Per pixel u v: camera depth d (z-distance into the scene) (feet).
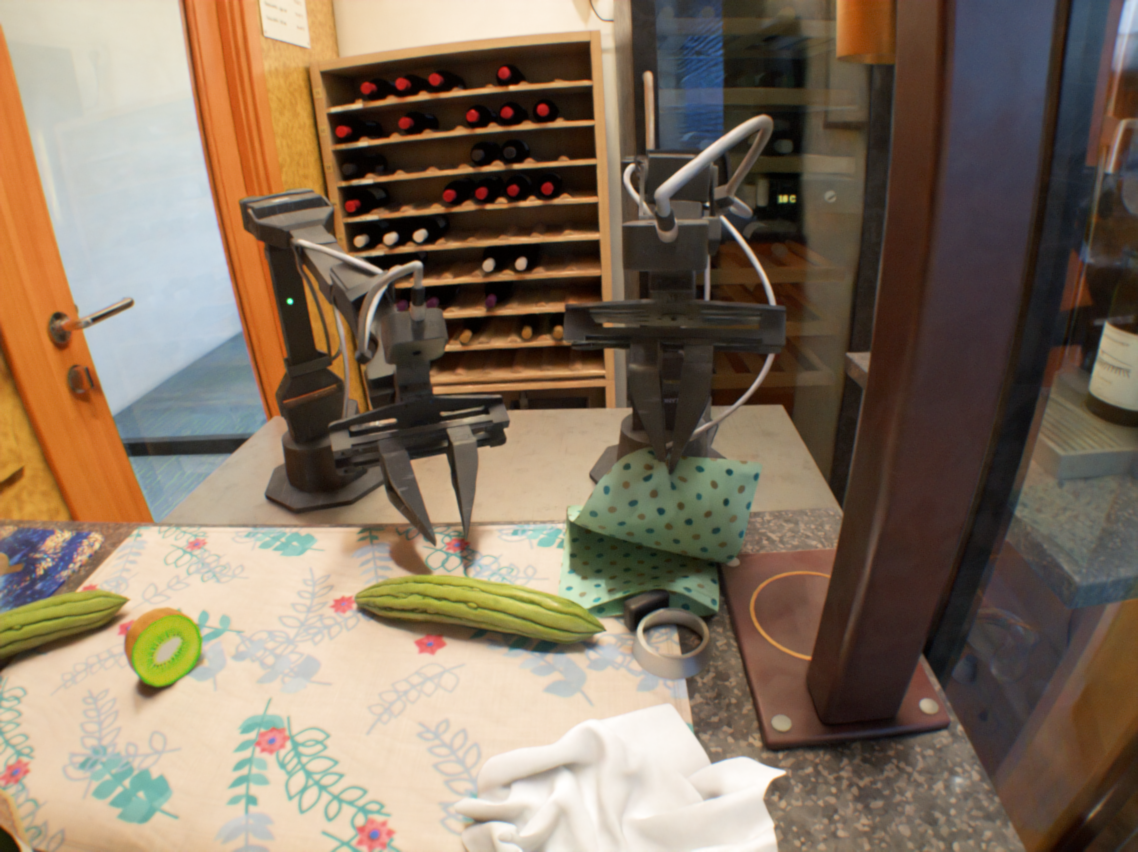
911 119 0.667
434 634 1.413
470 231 6.851
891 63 0.891
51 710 1.172
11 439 2.281
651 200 1.389
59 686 1.241
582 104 6.219
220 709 1.209
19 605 1.503
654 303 1.277
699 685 1.228
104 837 0.907
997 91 0.583
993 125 0.601
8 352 2.261
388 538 1.780
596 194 6.142
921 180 0.666
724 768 0.947
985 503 1.076
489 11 5.844
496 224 6.840
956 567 1.158
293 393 2.833
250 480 3.165
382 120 6.354
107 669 1.303
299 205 2.335
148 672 1.209
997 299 0.693
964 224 0.656
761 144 1.089
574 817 0.883
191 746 1.116
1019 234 0.654
